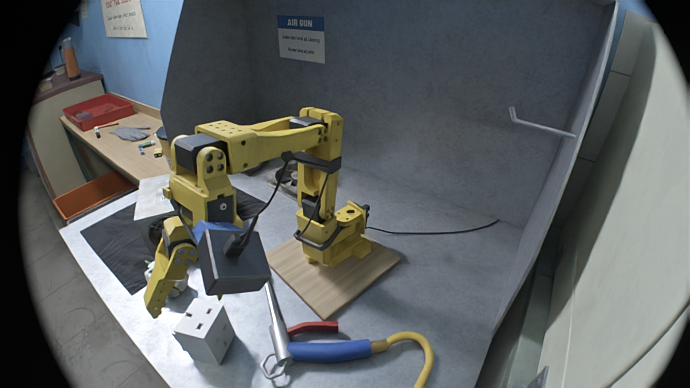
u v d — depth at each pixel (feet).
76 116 4.386
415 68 1.903
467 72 1.740
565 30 1.364
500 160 1.880
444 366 1.233
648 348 0.454
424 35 1.771
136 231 1.830
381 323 1.398
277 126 1.090
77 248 1.668
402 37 1.850
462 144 1.972
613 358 0.559
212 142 0.782
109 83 5.112
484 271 1.686
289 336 1.297
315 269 1.613
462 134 1.939
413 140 2.160
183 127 2.367
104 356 3.681
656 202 0.632
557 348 0.954
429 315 1.441
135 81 4.382
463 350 1.294
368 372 1.206
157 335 1.272
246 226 1.928
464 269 1.694
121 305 1.379
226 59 2.472
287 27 2.288
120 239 1.760
